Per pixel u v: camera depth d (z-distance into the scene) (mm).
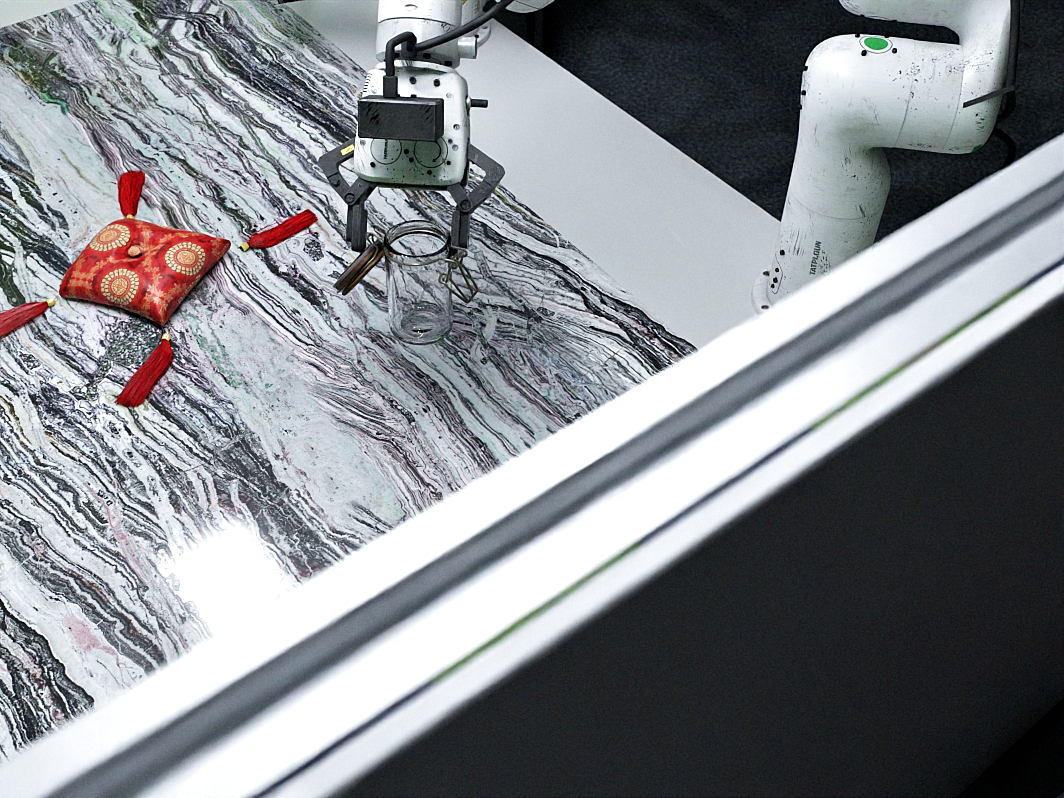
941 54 975
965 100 965
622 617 196
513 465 209
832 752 405
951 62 969
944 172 2603
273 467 1059
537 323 1191
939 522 296
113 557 990
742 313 1207
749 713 294
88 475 1051
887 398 221
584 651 194
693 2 3115
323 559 990
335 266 1250
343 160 1013
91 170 1364
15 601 960
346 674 180
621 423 216
